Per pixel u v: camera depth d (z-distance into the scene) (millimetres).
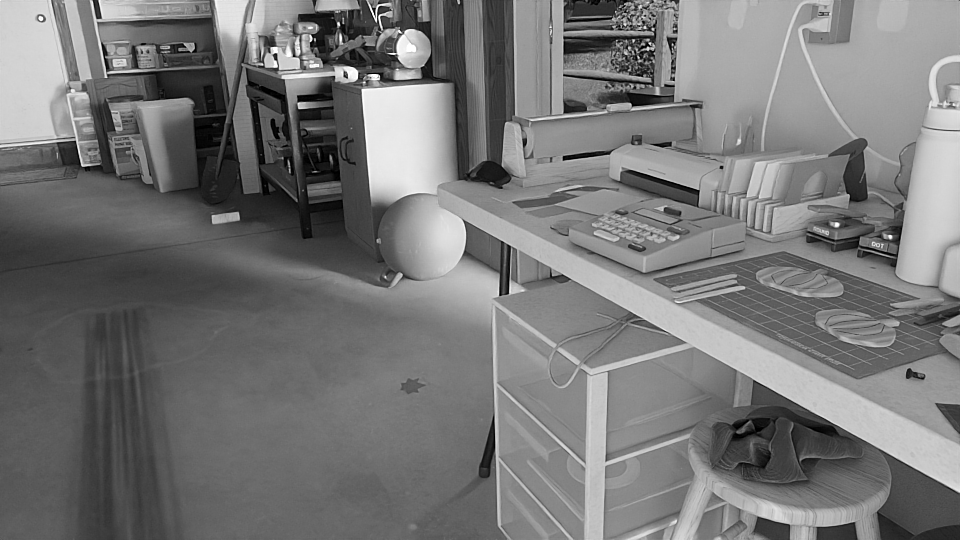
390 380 2363
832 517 1015
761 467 1104
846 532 1627
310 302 3024
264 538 1668
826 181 1277
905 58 1446
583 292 1510
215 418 2174
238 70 4611
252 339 2696
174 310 2988
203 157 6230
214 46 6287
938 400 721
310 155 4119
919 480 1575
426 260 3036
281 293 3132
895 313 907
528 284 3126
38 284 3337
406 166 3389
